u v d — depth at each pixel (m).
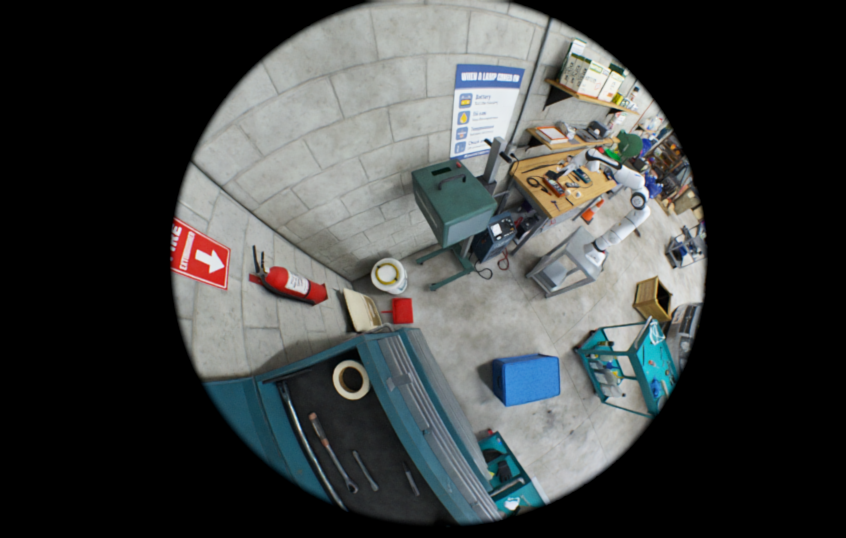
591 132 1.185
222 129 0.310
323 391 0.399
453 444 0.497
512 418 1.368
